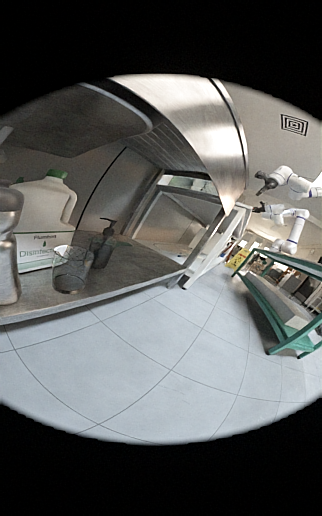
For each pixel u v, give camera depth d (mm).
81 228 713
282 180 392
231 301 909
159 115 67
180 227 1647
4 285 106
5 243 94
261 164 1417
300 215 907
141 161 609
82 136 126
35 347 168
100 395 104
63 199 195
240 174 337
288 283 3450
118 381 169
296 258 651
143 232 1189
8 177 210
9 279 113
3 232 85
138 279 404
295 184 351
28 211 149
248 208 570
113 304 484
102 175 545
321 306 1785
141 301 572
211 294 918
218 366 280
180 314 568
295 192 414
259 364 280
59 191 179
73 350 221
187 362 291
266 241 8087
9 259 106
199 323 536
